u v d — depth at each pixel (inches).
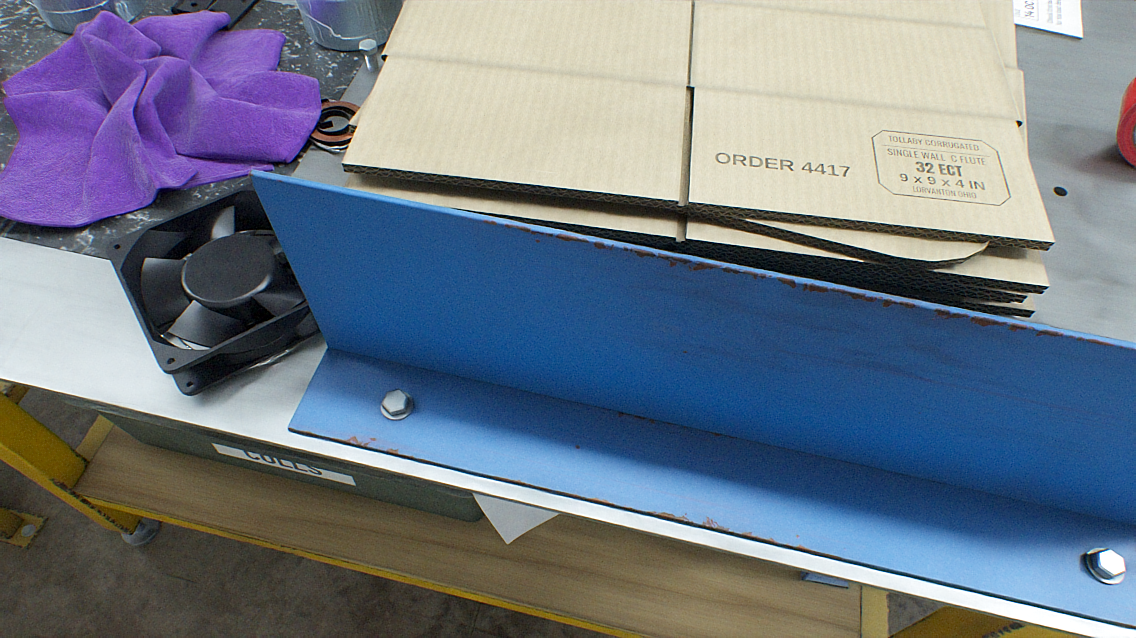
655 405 17.57
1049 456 15.48
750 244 18.85
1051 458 15.52
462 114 20.28
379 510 41.30
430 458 17.39
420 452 17.47
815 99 21.11
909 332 13.27
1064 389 13.57
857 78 21.66
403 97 20.61
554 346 16.45
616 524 16.81
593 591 39.17
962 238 18.55
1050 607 15.93
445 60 21.61
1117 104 25.66
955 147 20.11
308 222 14.77
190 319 18.02
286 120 22.81
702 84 21.32
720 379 15.98
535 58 21.75
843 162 19.64
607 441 17.77
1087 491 16.25
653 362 16.04
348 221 14.43
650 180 19.07
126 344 19.08
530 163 19.29
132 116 21.22
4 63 25.11
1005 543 16.64
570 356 16.64
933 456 16.54
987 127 20.61
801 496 17.13
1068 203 22.90
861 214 18.59
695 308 14.14
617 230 19.05
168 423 36.62
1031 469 16.05
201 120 22.16
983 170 19.63
